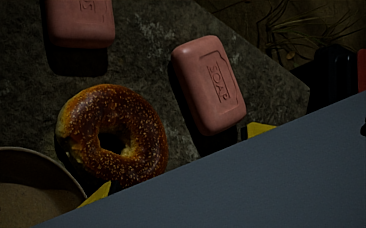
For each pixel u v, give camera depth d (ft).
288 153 0.338
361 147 0.309
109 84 1.866
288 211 0.289
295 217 0.282
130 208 0.364
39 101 1.777
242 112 2.155
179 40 2.151
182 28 2.170
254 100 2.326
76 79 1.867
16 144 1.708
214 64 2.103
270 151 0.350
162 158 1.884
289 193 0.302
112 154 1.803
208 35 2.241
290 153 0.337
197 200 0.337
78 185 1.709
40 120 1.768
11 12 1.772
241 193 0.323
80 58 1.890
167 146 1.921
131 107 1.858
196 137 2.116
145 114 1.877
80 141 1.757
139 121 1.863
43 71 1.803
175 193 0.356
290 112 2.439
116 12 2.007
